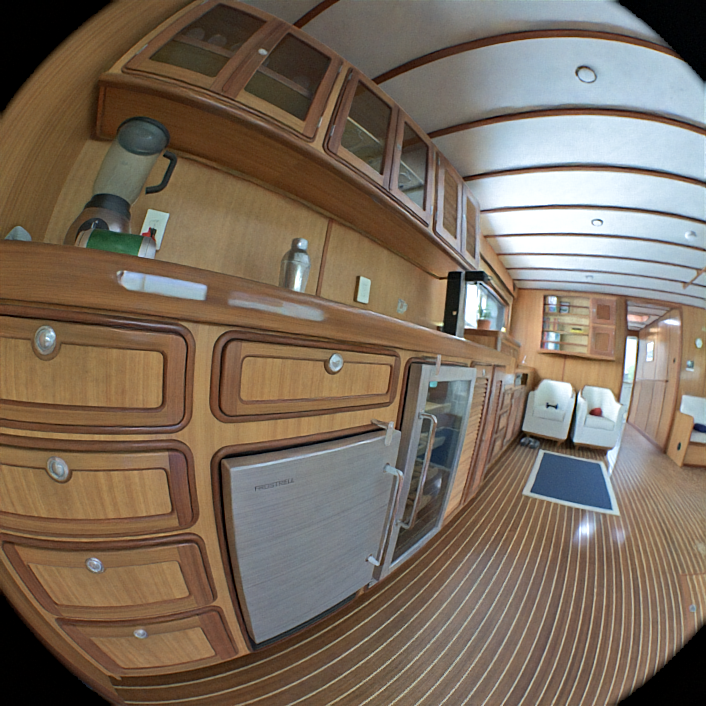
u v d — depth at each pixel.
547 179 1.168
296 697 0.229
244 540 0.307
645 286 1.946
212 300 0.275
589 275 2.331
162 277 0.227
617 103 0.383
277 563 0.352
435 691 0.263
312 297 0.386
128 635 0.128
